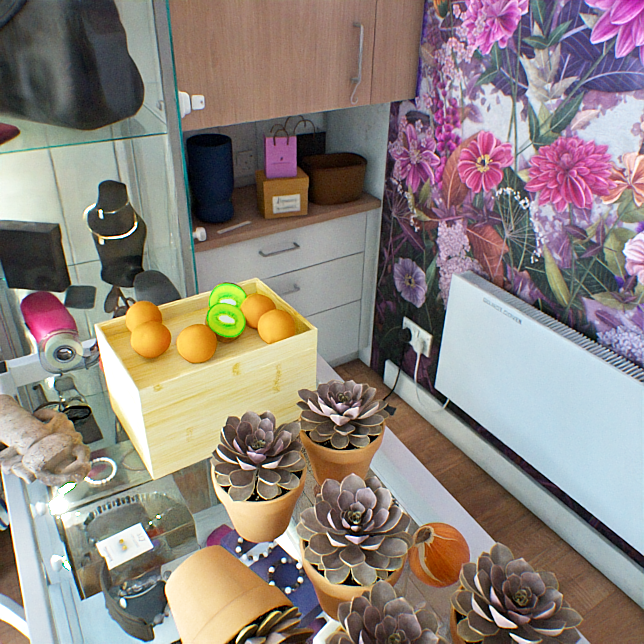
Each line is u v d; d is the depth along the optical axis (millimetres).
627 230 1381
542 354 1581
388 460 846
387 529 598
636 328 1432
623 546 1650
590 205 1442
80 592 951
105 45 975
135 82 1038
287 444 689
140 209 1535
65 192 1418
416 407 2279
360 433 735
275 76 1567
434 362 2131
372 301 2355
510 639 530
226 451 678
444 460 2082
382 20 1657
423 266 2033
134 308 830
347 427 738
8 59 968
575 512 1764
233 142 2116
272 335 816
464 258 1856
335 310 2273
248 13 1455
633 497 1465
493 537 1823
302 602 928
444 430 2170
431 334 2100
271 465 662
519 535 1830
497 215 1695
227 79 1503
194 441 814
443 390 1983
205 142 1894
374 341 2425
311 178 2029
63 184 1407
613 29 1280
